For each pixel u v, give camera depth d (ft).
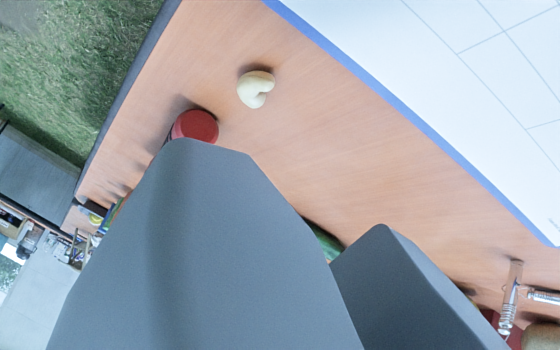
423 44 0.437
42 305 12.228
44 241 11.843
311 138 0.752
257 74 0.609
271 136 0.807
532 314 1.139
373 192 0.845
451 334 0.240
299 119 0.711
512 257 0.847
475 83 0.452
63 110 8.754
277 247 0.174
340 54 0.514
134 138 1.139
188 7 0.559
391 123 0.614
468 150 0.568
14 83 8.652
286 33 0.533
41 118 10.237
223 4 0.528
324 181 0.892
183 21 0.592
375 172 0.767
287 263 0.167
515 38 0.374
